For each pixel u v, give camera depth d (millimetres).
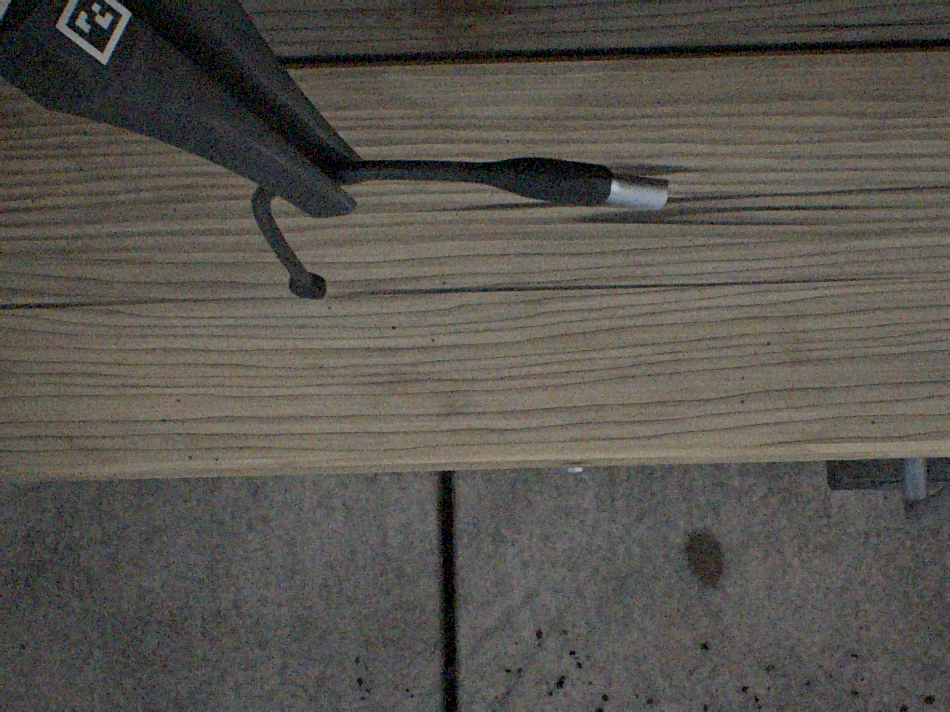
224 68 468
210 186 777
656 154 777
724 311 773
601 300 773
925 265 774
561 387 770
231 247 775
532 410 770
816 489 1630
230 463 769
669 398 770
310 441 769
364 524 1628
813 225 775
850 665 1619
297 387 770
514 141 778
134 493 1630
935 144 778
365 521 1628
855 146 778
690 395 770
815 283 773
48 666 1619
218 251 775
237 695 1617
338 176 486
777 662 1619
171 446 769
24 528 1628
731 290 773
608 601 1623
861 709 1616
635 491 1630
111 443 769
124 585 1624
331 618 1622
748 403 770
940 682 1618
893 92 779
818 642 1620
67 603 1623
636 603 1623
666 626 1621
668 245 775
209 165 777
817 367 771
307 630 1621
